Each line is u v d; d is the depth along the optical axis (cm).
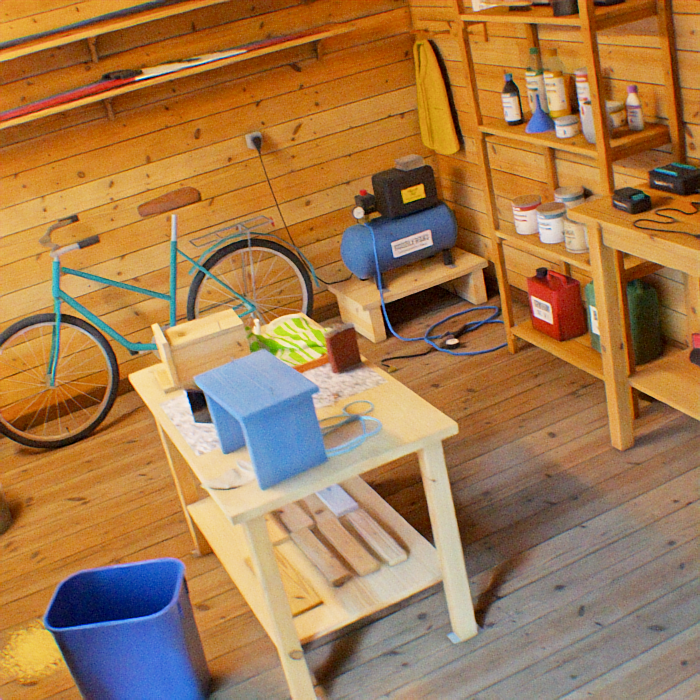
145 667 265.0
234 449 267.2
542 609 288.3
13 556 371.9
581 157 403.9
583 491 336.8
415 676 274.3
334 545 301.3
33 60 428.4
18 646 321.1
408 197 477.2
